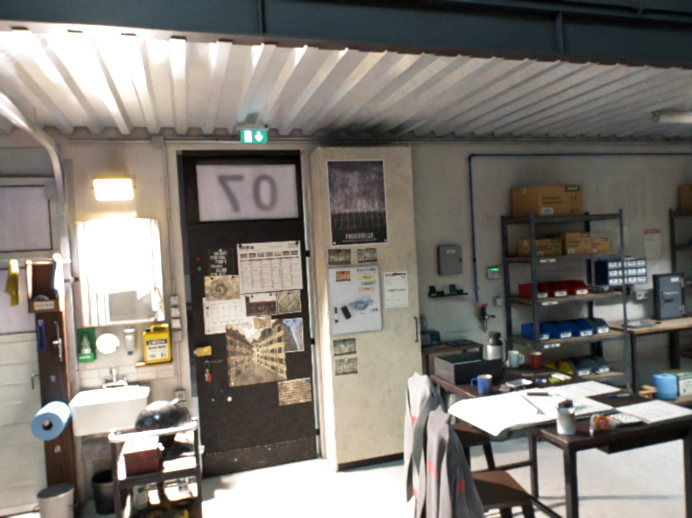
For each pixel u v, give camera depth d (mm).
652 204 5517
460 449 2332
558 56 2846
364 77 2994
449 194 4837
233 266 4294
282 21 2439
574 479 2264
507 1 2739
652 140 5489
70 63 2681
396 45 2557
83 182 3958
